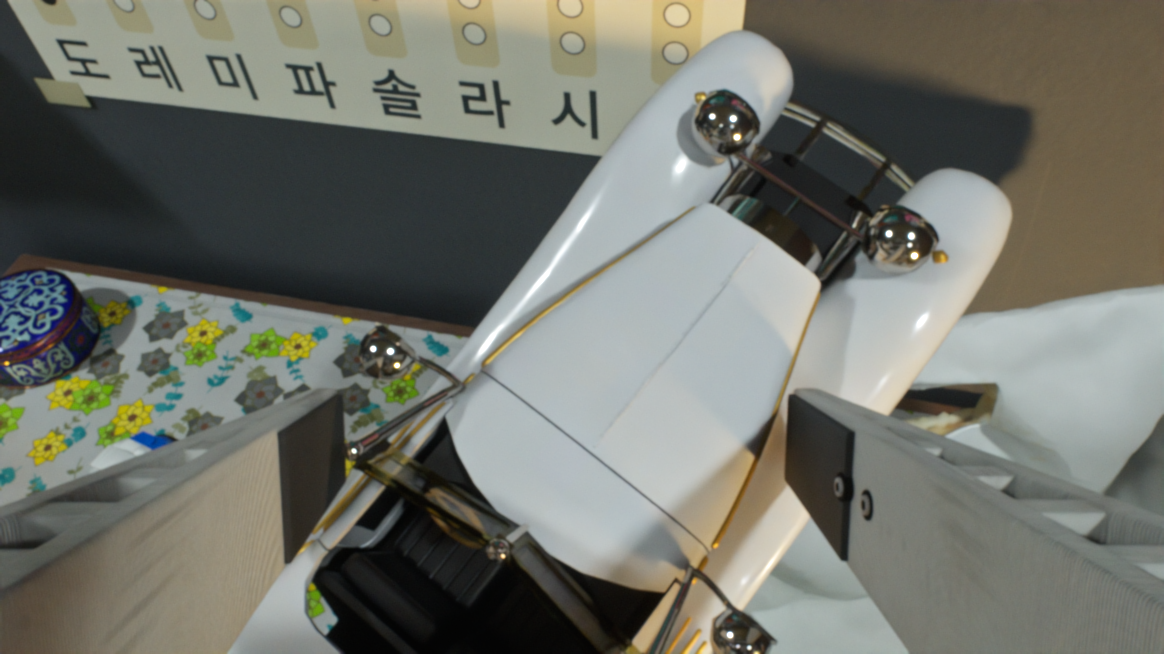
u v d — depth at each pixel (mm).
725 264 132
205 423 562
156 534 72
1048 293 476
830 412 115
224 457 88
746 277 131
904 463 90
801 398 128
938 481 82
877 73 399
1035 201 432
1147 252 439
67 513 69
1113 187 415
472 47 440
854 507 105
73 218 649
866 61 396
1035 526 66
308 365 588
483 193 523
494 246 558
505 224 539
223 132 536
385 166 525
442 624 120
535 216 527
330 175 543
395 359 116
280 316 618
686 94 149
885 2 372
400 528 151
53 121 567
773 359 128
